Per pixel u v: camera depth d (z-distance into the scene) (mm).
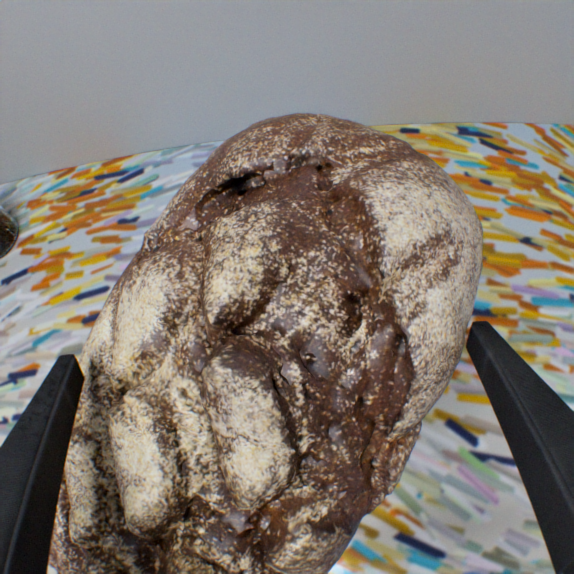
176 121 579
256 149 115
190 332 106
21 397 507
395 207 101
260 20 444
